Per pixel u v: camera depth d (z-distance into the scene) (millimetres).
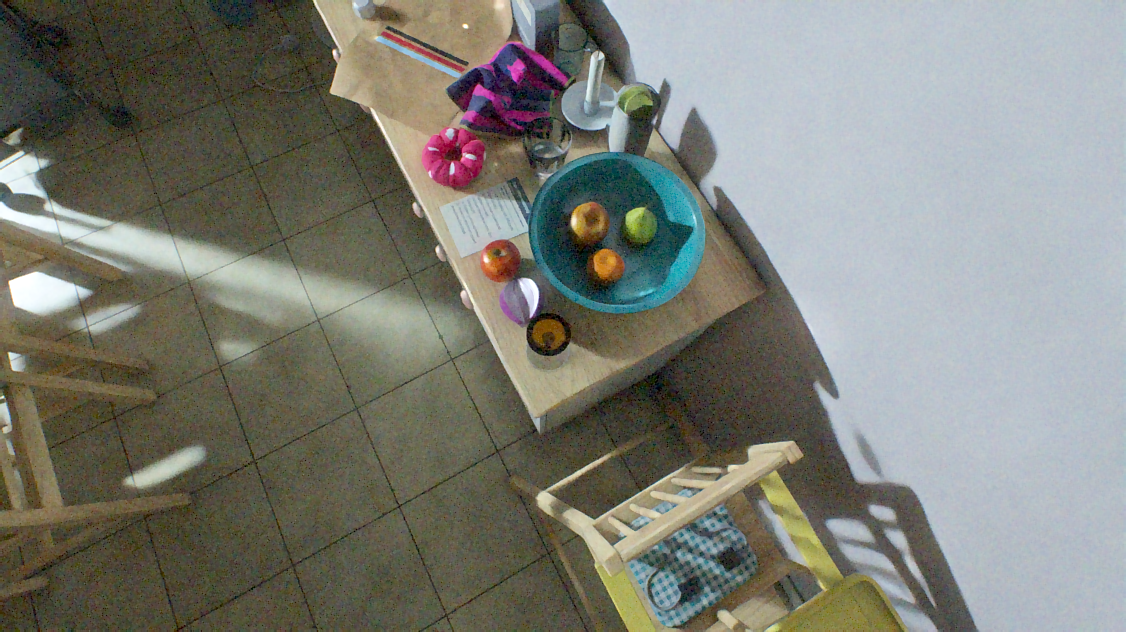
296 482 1539
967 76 442
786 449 733
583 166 839
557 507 1205
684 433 1261
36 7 2039
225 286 1716
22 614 1415
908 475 764
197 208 1799
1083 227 417
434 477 1556
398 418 1605
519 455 1583
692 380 1411
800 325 834
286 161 1866
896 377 691
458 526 1517
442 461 1571
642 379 1666
